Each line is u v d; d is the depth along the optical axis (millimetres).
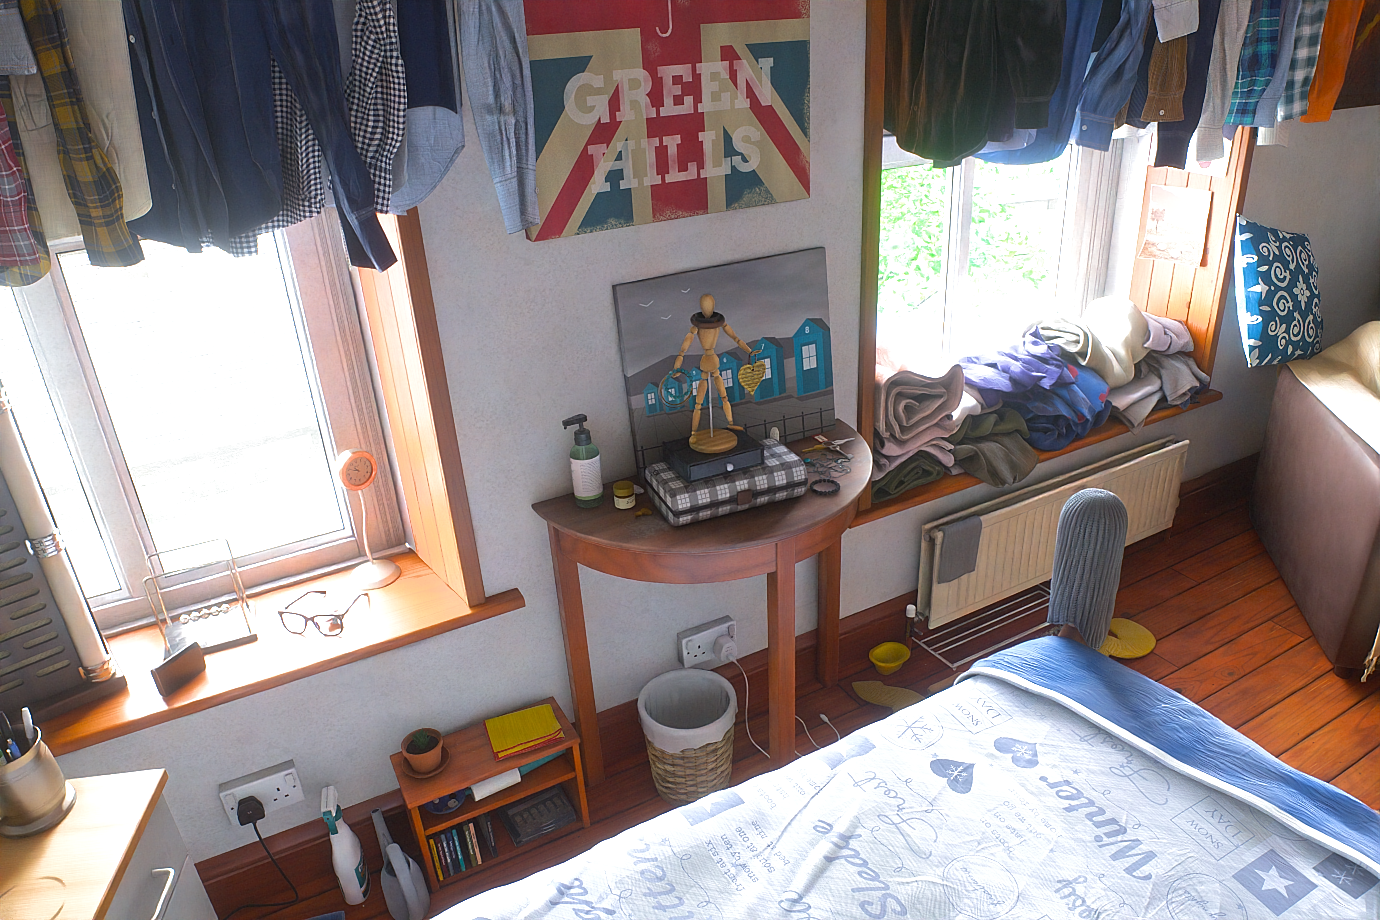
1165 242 2843
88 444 1728
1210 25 1977
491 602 1908
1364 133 2834
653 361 1865
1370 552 2141
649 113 1672
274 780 1808
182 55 1313
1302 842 1248
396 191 1460
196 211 1427
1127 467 2664
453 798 1924
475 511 1841
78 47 1164
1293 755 2124
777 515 1785
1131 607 2688
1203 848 1254
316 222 1778
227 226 1433
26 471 1494
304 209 1448
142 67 1324
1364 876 1188
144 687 1704
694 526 1764
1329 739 2161
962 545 2418
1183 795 1341
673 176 1740
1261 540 2851
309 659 1762
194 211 1432
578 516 1822
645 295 1819
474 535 1840
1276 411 2753
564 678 2104
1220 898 1176
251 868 1876
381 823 1939
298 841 1907
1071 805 1340
